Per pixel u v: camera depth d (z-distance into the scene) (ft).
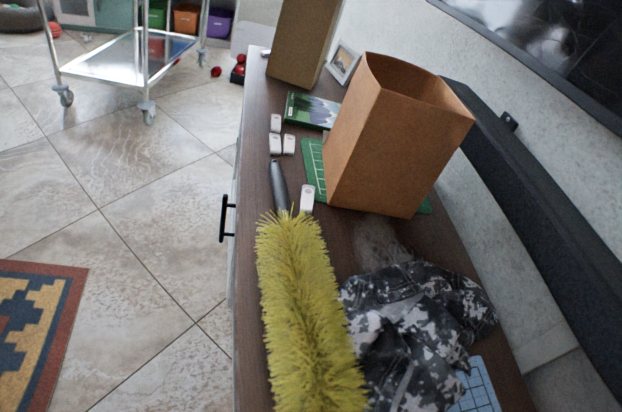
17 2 6.764
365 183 1.584
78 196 3.710
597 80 0.927
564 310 0.983
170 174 4.439
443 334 1.196
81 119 4.737
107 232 3.503
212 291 3.413
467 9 1.611
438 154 1.466
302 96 2.414
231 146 5.244
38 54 5.850
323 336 0.913
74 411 2.200
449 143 1.416
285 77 2.606
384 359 1.046
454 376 1.073
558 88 1.082
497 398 1.148
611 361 0.808
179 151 4.826
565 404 1.165
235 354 1.053
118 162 4.316
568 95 1.039
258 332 1.128
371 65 1.665
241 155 1.797
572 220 1.097
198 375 2.758
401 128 1.354
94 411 2.250
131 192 4.017
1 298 2.575
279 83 2.576
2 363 2.242
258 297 1.228
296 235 1.186
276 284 1.096
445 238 1.775
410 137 1.389
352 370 0.815
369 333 1.065
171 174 4.445
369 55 1.613
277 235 1.290
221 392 2.710
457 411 1.071
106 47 5.240
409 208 1.723
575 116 1.271
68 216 3.468
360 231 1.630
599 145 1.158
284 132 2.073
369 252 1.544
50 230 3.262
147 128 5.011
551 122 1.404
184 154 4.809
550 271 1.066
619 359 0.790
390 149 1.440
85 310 2.814
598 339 0.852
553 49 1.095
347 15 4.590
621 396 0.774
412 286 1.363
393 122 1.335
